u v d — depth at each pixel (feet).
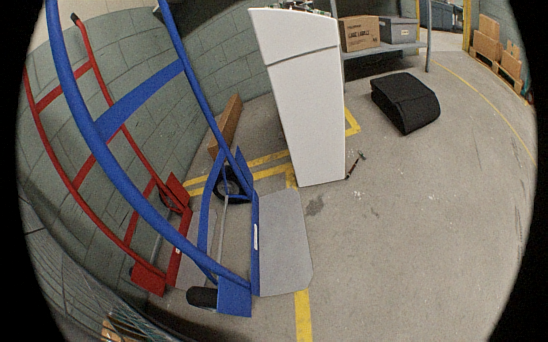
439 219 1.088
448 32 6.183
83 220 0.837
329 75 1.333
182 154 3.574
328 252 1.527
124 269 1.308
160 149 2.841
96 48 1.146
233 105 4.399
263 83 5.082
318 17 1.050
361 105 3.087
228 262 1.796
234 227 2.156
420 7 6.782
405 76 2.609
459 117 1.681
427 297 0.696
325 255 1.517
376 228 1.469
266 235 1.906
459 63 2.813
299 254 1.610
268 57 1.292
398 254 1.162
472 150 1.176
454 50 3.646
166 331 0.748
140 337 0.607
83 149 1.024
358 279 1.207
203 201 1.209
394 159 1.936
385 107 2.594
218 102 5.368
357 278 1.219
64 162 0.639
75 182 0.621
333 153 1.848
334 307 1.117
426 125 2.021
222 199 2.375
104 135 0.399
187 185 3.262
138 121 2.294
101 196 1.268
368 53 3.102
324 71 1.319
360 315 0.961
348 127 2.769
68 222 0.555
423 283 0.814
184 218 2.326
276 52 1.261
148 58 2.603
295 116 1.621
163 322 1.228
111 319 0.470
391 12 3.483
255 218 1.990
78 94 0.230
